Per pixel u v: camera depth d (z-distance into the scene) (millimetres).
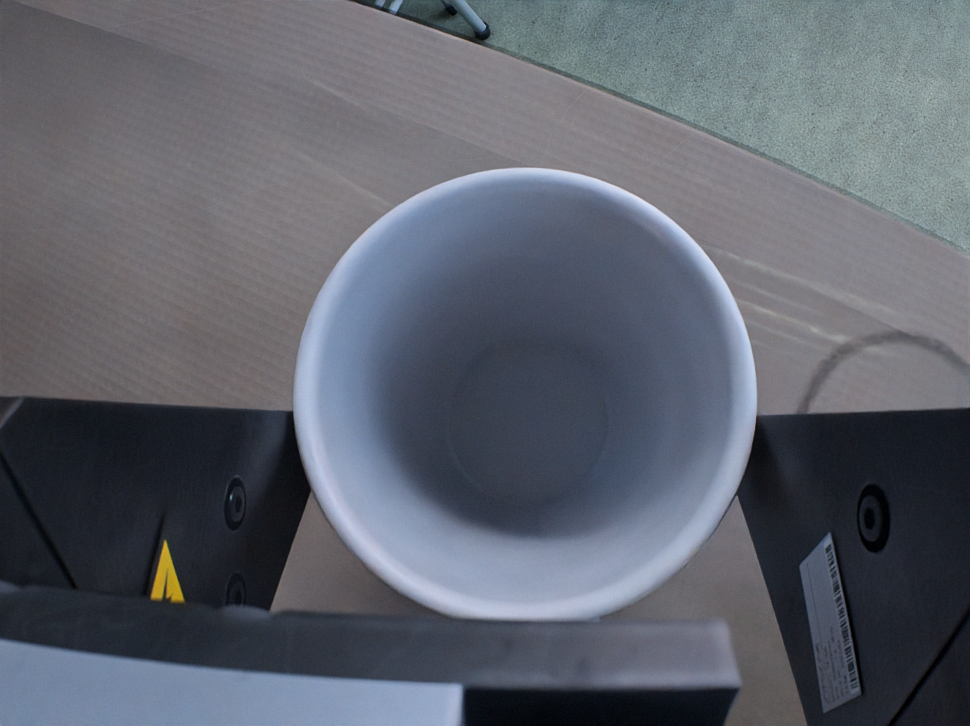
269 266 240
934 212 1126
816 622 94
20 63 260
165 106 252
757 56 1184
